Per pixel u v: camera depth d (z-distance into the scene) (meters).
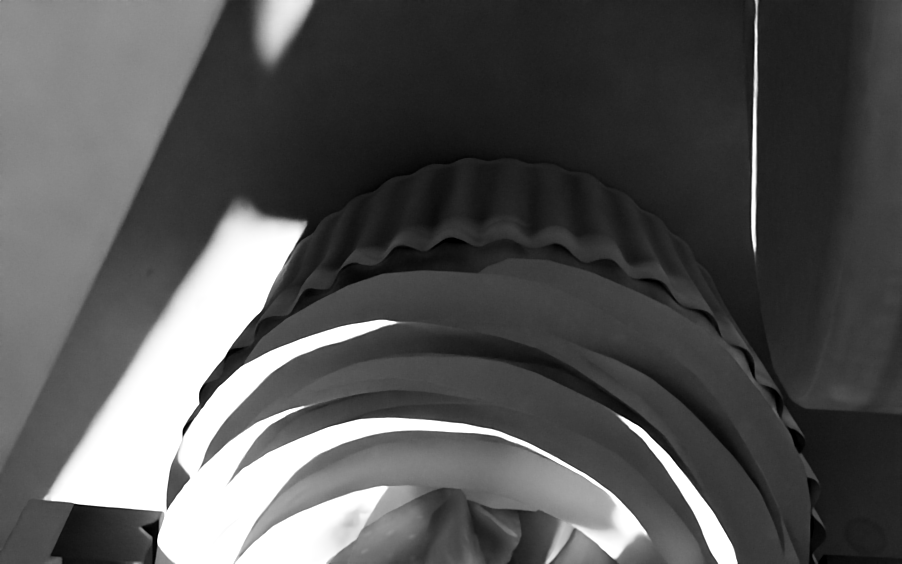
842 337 0.146
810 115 0.154
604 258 0.204
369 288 0.203
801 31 0.160
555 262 0.203
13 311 0.101
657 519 0.195
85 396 0.251
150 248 0.242
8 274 0.100
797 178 0.161
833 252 0.142
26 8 0.095
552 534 0.199
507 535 0.198
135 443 0.253
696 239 0.231
